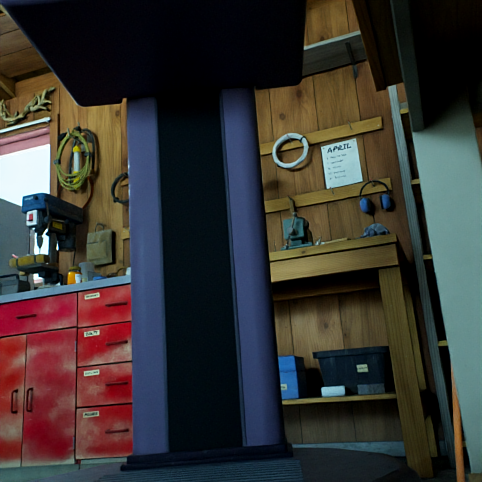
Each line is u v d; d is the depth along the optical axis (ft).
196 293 3.183
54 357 9.011
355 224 9.860
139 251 3.279
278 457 2.900
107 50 3.026
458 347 2.581
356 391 8.270
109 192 11.907
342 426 9.207
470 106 2.804
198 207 3.315
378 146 10.027
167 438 2.993
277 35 3.006
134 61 3.139
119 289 8.865
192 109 3.481
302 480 2.173
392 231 9.607
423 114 2.876
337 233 9.940
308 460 2.733
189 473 2.614
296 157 10.547
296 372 8.180
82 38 2.915
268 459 2.879
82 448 8.477
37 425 8.841
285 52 3.162
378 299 9.440
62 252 11.996
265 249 3.281
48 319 9.215
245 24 2.896
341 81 10.561
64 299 9.192
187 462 2.926
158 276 3.226
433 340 7.891
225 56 3.154
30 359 9.163
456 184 2.742
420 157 2.832
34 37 2.885
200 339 3.115
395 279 7.519
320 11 11.048
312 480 2.174
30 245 11.871
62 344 9.012
